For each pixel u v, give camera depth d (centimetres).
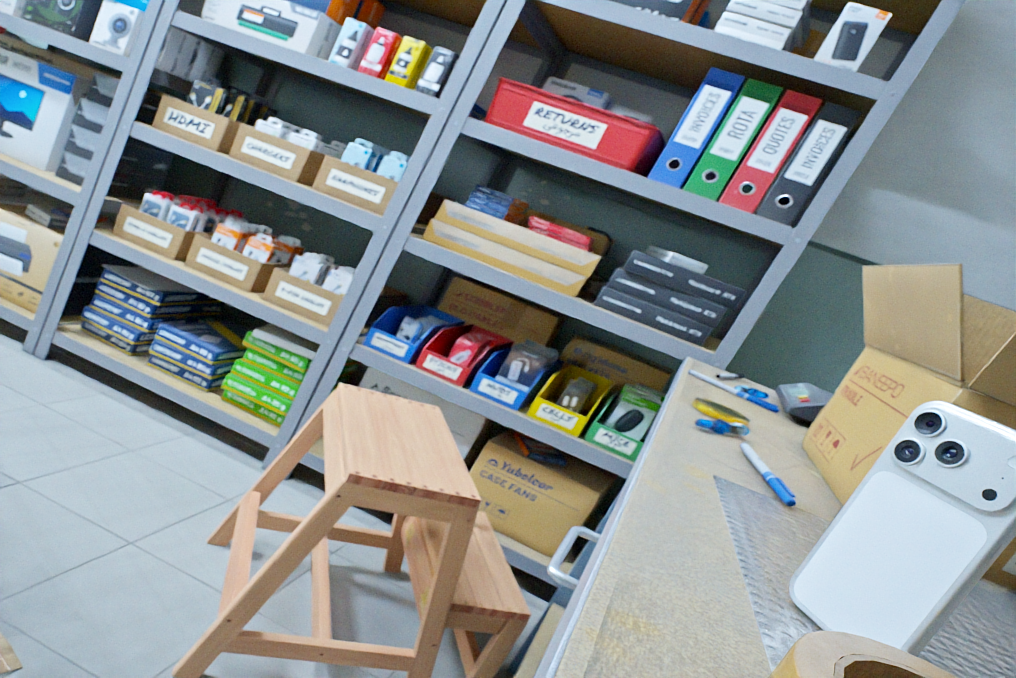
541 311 202.6
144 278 208.6
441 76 171.4
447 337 189.2
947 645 40.4
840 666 23.9
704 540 42.9
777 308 198.9
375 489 109.5
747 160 155.4
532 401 186.8
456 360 185.8
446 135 167.0
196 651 113.2
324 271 193.6
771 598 38.0
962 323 54.1
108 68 249.7
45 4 200.5
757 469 63.7
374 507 110.7
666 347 159.3
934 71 181.8
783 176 153.8
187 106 190.2
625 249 208.4
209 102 192.4
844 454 69.8
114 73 249.3
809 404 99.1
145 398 208.7
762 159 154.5
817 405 98.6
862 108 159.9
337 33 186.4
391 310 186.3
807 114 151.1
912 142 185.0
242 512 143.3
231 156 188.8
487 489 181.5
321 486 194.6
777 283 151.0
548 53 199.7
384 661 123.5
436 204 202.9
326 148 200.0
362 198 179.7
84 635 116.0
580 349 201.2
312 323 185.2
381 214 179.0
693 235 202.7
